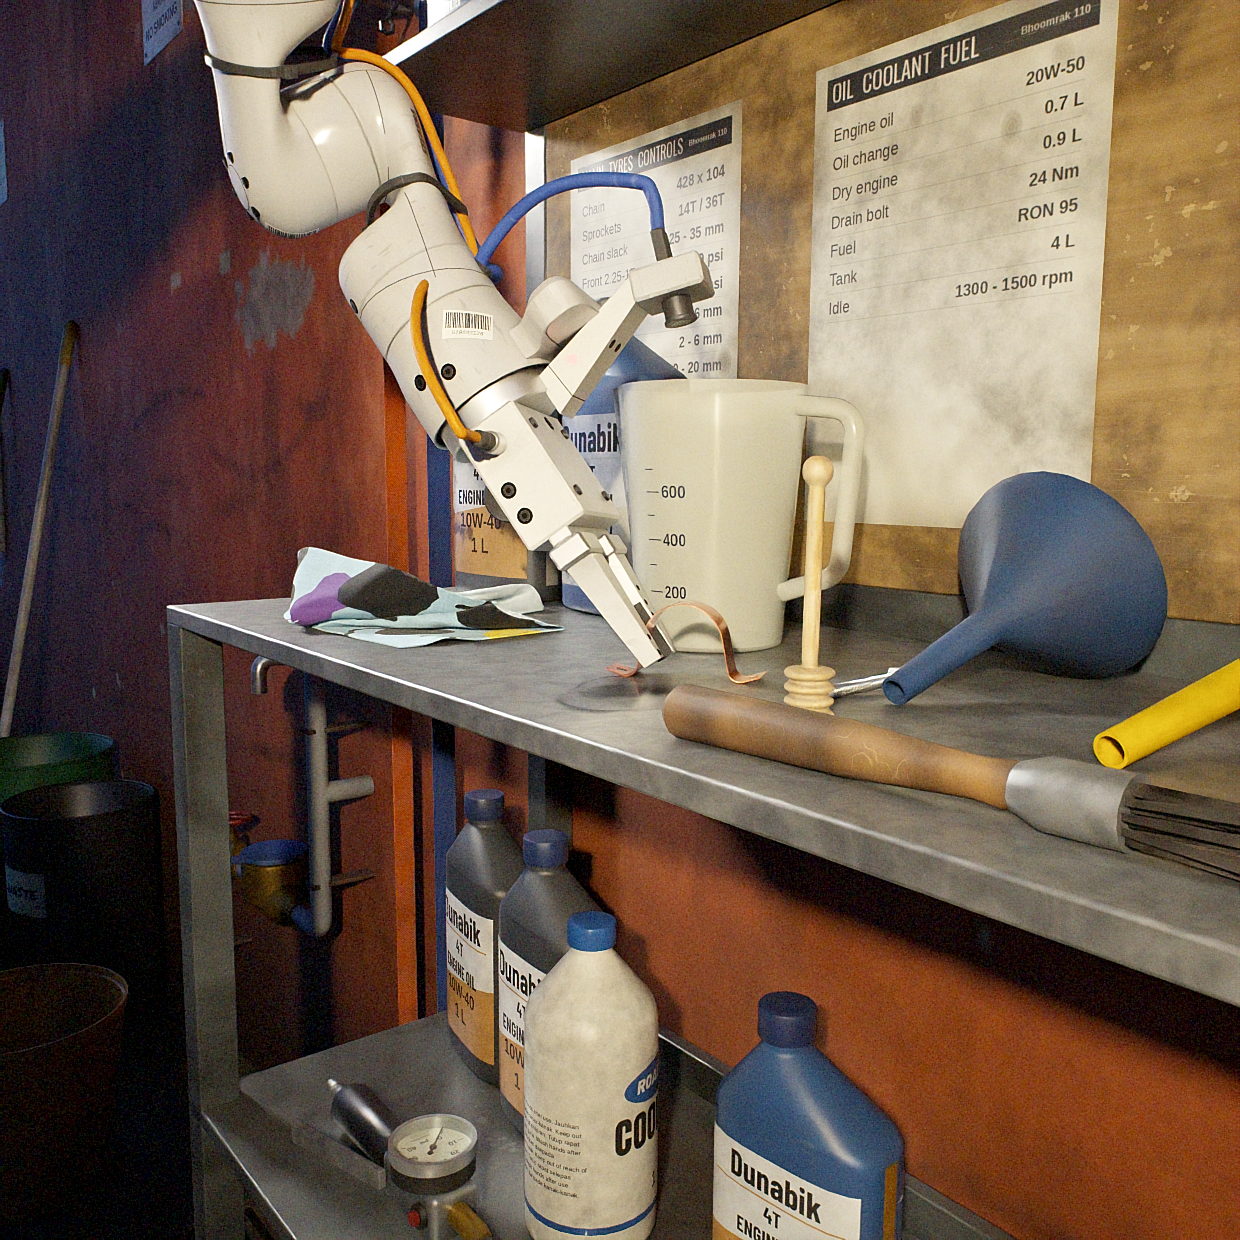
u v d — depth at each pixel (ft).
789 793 1.201
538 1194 2.381
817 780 1.253
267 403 5.354
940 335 2.244
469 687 1.779
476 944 3.022
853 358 2.421
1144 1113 2.146
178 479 6.509
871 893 2.638
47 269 8.675
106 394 7.600
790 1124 2.060
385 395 3.869
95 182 7.428
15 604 10.702
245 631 2.393
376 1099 2.783
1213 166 1.816
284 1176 2.646
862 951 2.673
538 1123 2.360
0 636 11.463
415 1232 2.455
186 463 6.373
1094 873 0.966
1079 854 1.014
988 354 2.162
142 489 7.097
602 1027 2.300
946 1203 2.413
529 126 3.248
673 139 2.818
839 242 2.427
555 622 2.557
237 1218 3.006
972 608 1.800
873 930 2.641
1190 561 1.891
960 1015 2.464
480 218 3.758
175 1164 5.361
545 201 3.269
